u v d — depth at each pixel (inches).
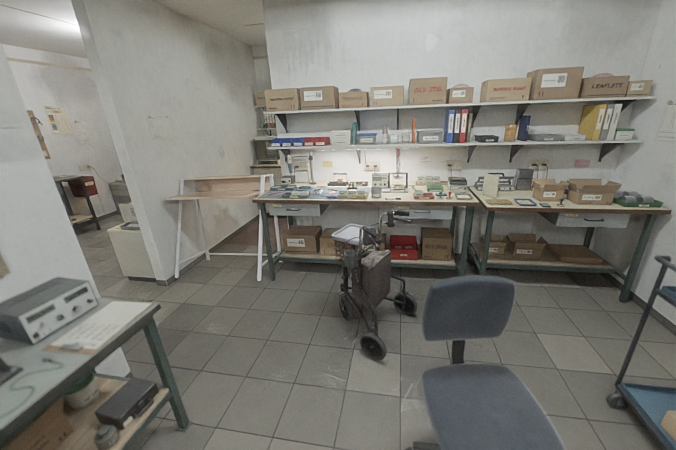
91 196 196.94
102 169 203.87
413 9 100.43
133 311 50.62
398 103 102.55
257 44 176.43
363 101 104.63
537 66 100.02
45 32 135.32
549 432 41.54
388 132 116.36
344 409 65.22
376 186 111.58
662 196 87.21
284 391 70.12
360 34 105.90
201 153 135.75
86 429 50.15
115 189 207.04
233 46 158.98
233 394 69.82
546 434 41.24
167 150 115.69
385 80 109.88
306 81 114.88
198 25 131.10
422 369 74.67
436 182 114.78
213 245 146.47
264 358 80.09
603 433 57.93
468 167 115.80
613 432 58.00
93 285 64.49
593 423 59.89
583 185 94.01
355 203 98.37
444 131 110.07
